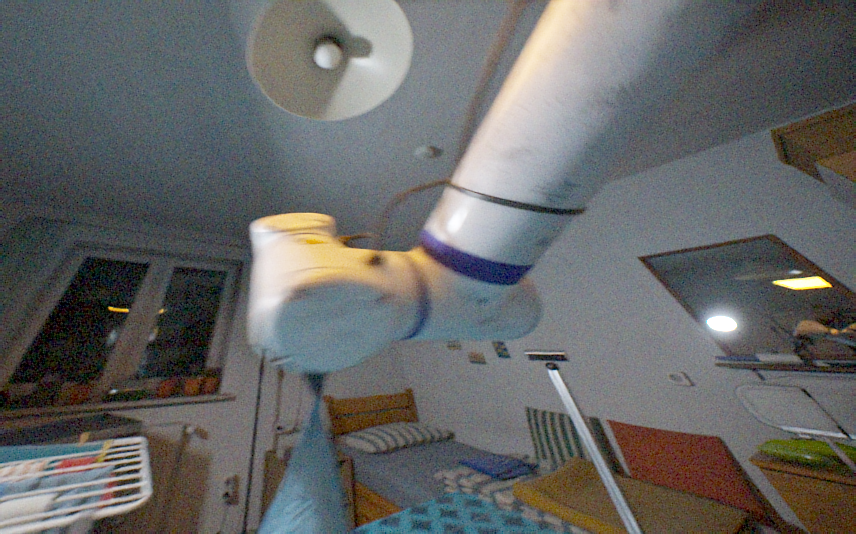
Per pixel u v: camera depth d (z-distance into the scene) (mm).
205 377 2036
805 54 1031
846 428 996
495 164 183
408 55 578
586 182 163
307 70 696
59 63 1062
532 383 1850
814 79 1129
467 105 1251
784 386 1127
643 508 1013
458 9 892
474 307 216
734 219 1385
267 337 172
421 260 234
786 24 934
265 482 1731
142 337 2059
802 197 1250
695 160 1562
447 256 214
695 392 1316
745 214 1363
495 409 1979
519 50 1016
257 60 607
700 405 1294
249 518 1656
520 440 1804
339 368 187
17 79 1126
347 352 184
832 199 1190
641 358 1490
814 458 876
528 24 934
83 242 2204
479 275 204
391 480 1531
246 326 2104
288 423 1998
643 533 519
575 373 1689
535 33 961
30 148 1523
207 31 954
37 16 910
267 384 2127
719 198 1446
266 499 1661
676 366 1386
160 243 2414
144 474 697
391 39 582
